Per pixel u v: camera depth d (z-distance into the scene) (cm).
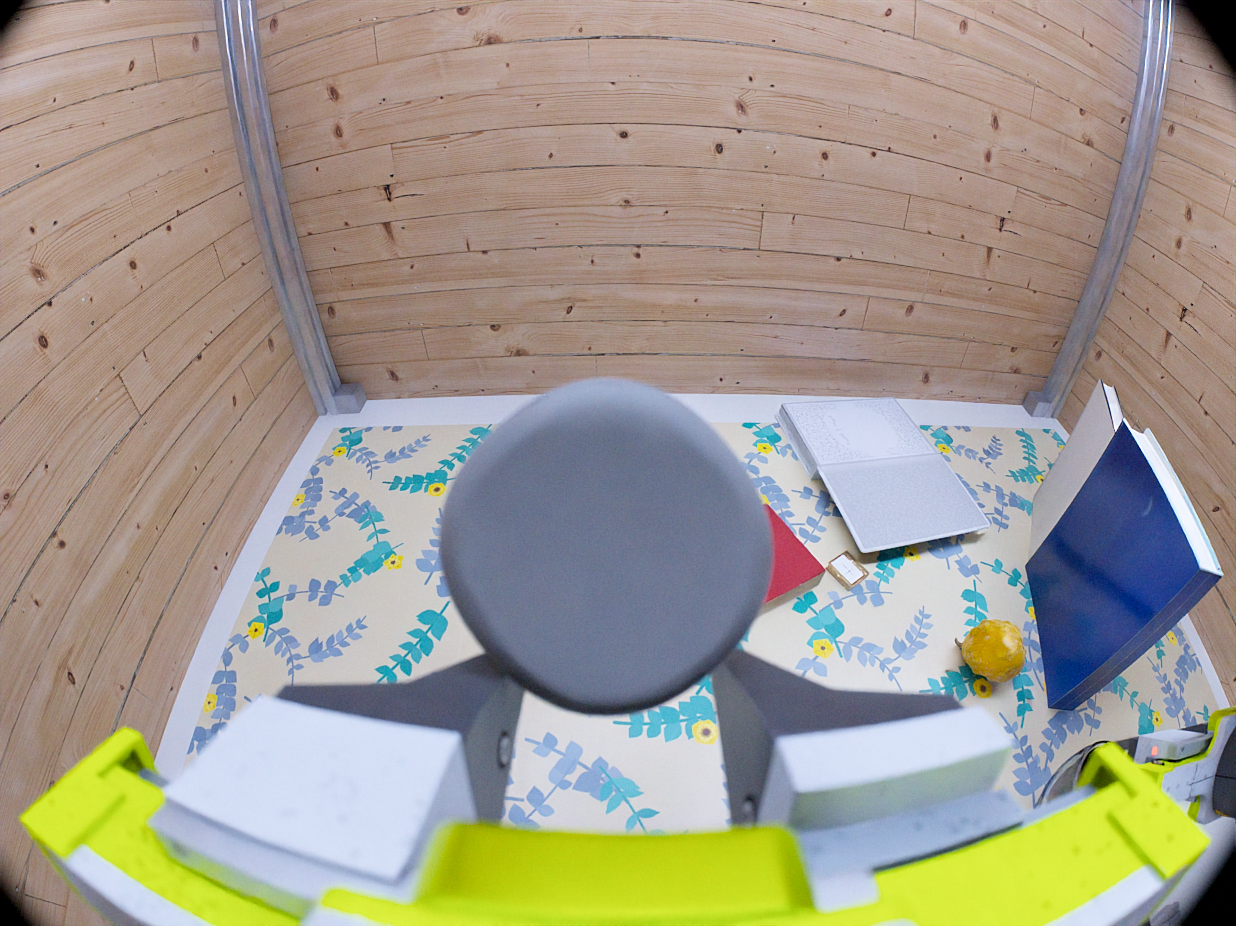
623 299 68.1
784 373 75.5
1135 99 35.7
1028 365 71.6
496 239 62.2
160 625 39.2
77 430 29.7
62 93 18.9
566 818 35.0
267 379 61.6
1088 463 42.0
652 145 54.0
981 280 62.3
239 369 55.1
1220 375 35.2
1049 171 48.6
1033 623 44.6
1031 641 43.0
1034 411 73.8
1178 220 37.7
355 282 65.3
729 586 9.3
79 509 29.8
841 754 6.0
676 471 9.4
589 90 49.5
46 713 21.8
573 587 9.2
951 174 52.4
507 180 56.9
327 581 52.3
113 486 34.4
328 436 72.3
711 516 9.4
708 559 9.3
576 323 70.6
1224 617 32.5
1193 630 37.8
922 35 40.4
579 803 36.0
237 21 35.3
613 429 9.3
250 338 57.0
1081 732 33.5
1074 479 45.1
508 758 9.7
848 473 60.3
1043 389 74.3
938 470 60.3
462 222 60.4
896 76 44.8
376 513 60.2
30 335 23.2
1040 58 37.7
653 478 9.3
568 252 63.6
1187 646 36.2
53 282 24.8
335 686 8.0
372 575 53.2
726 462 9.5
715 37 44.5
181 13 28.7
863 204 57.1
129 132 29.0
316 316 67.7
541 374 76.3
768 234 61.1
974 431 71.0
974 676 41.3
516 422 9.3
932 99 45.9
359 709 7.3
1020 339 68.3
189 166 39.4
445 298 67.7
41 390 25.1
